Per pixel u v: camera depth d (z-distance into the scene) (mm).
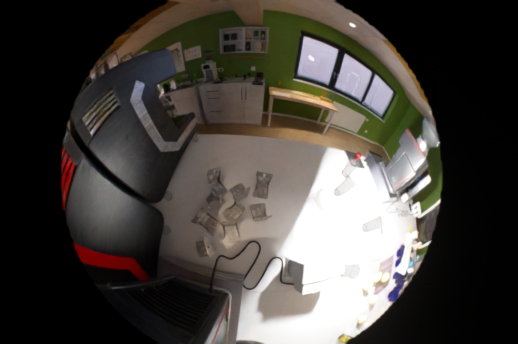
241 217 458
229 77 1834
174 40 828
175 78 1693
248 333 149
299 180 558
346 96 1755
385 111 1437
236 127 2226
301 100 1634
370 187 535
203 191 514
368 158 607
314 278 216
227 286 234
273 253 380
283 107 2360
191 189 517
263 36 985
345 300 186
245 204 489
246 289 296
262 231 428
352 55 798
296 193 520
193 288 180
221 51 1212
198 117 2134
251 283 311
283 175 572
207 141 698
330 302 209
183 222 429
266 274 333
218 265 346
